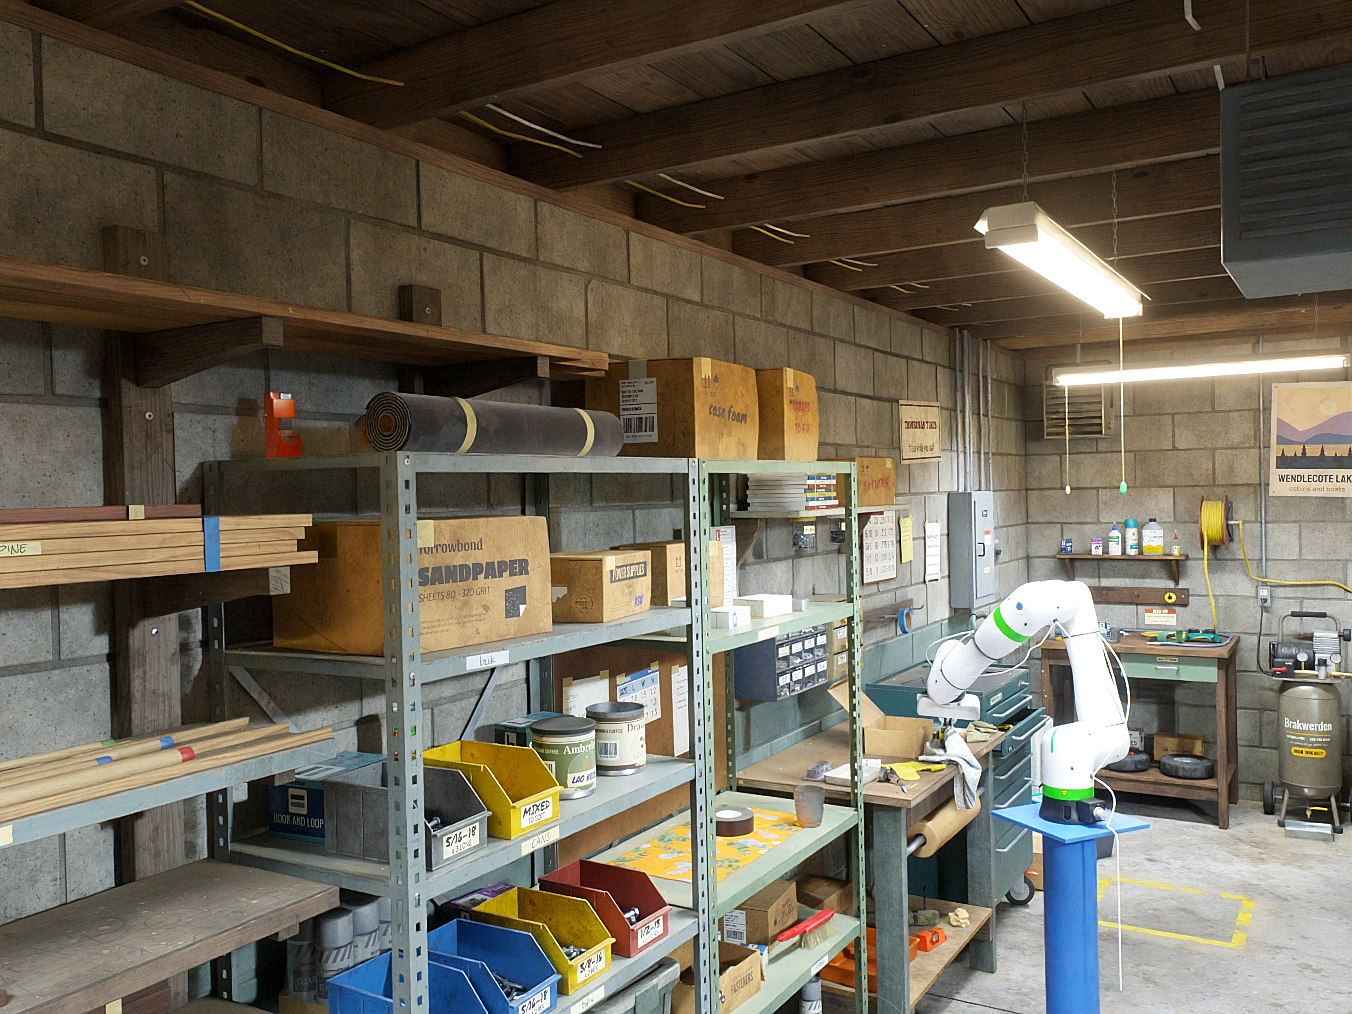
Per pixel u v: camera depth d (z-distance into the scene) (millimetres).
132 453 1821
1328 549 6003
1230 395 6221
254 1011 1858
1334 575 5992
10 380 1705
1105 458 6562
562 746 2223
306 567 1953
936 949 3744
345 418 2266
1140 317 5577
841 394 4423
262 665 1910
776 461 2862
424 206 2457
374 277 2330
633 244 3160
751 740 3733
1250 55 2068
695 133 2644
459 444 1977
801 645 3659
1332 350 4797
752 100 2566
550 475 2826
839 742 4006
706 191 3329
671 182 3332
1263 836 5601
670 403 2644
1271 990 3929
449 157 2533
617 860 2901
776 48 2337
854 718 3326
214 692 1971
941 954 3704
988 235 2210
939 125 2866
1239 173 1921
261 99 2103
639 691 3124
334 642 1916
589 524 2967
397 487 1736
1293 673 5725
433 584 1899
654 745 3188
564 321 2882
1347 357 4775
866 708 3970
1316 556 6032
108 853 1829
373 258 2329
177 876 1833
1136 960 4189
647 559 2472
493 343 2086
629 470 2288
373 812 1878
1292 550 6088
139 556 1532
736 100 2587
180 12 2108
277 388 2120
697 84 2535
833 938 3183
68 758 1606
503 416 2075
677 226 3382
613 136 2762
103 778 1491
